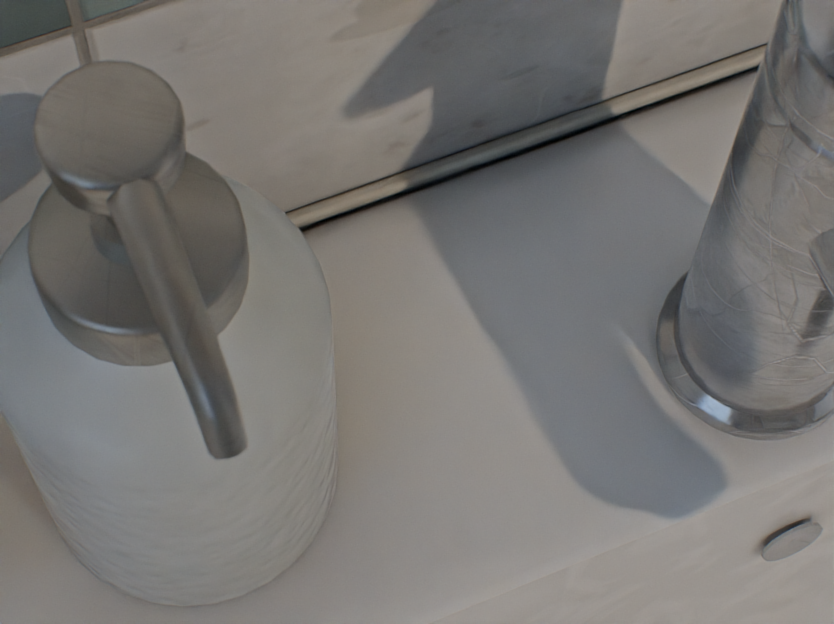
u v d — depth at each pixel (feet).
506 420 1.500
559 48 1.510
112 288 1.091
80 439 1.161
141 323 1.087
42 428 1.170
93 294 1.091
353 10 1.342
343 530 1.456
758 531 1.579
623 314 1.543
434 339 1.530
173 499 1.198
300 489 1.313
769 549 1.600
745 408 1.471
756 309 1.331
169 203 1.087
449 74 1.476
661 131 1.622
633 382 1.516
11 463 1.476
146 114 0.997
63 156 0.985
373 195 1.574
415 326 1.535
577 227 1.578
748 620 1.766
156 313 0.962
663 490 1.478
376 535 1.455
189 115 1.377
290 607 1.428
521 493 1.473
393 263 1.560
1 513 1.457
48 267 1.101
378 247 1.567
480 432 1.495
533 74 1.531
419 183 1.586
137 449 1.158
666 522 1.475
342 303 1.543
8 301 1.192
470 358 1.523
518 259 1.564
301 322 1.196
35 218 1.117
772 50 1.137
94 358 1.143
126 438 1.156
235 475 1.195
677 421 1.502
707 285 1.377
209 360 0.944
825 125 1.108
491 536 1.456
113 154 0.986
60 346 1.153
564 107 1.603
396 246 1.567
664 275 1.560
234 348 1.158
